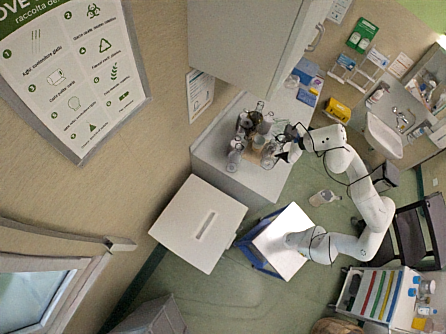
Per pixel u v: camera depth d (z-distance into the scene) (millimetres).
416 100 1213
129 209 733
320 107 2084
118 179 559
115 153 484
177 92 610
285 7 282
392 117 1543
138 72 387
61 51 190
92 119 340
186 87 639
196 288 1450
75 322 599
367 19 1006
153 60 414
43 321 386
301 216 1094
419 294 789
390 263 1728
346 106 1848
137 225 896
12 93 144
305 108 1400
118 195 603
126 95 399
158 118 598
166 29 378
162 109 589
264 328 1329
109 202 567
